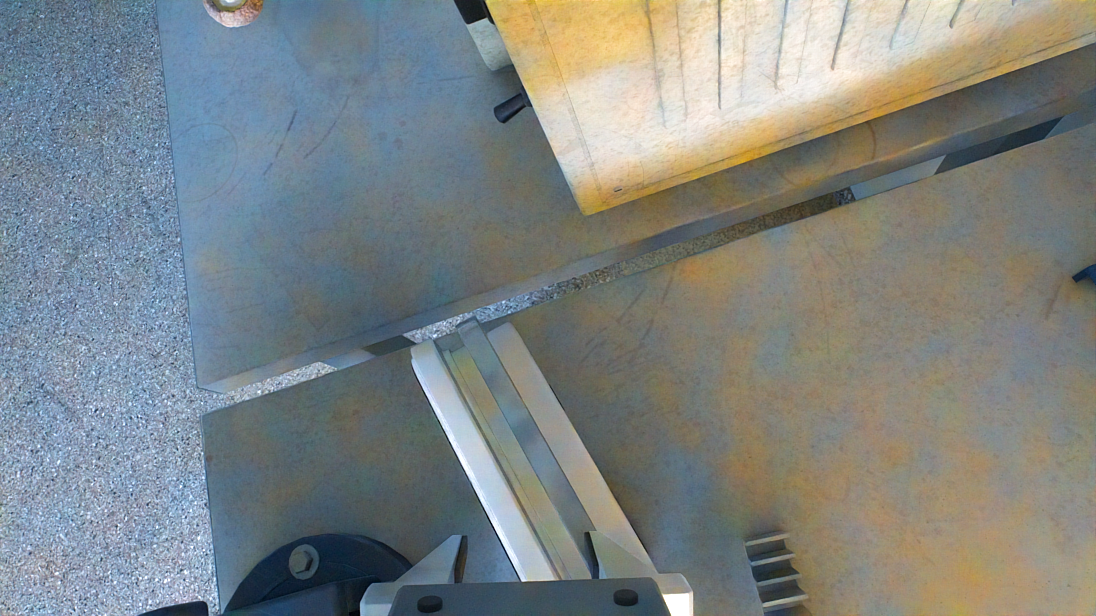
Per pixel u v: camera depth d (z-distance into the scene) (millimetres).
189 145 580
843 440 414
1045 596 373
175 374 1585
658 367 449
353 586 376
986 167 438
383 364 490
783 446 420
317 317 511
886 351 422
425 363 346
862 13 333
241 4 585
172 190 1726
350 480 473
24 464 1607
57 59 1930
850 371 423
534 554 311
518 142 514
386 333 515
